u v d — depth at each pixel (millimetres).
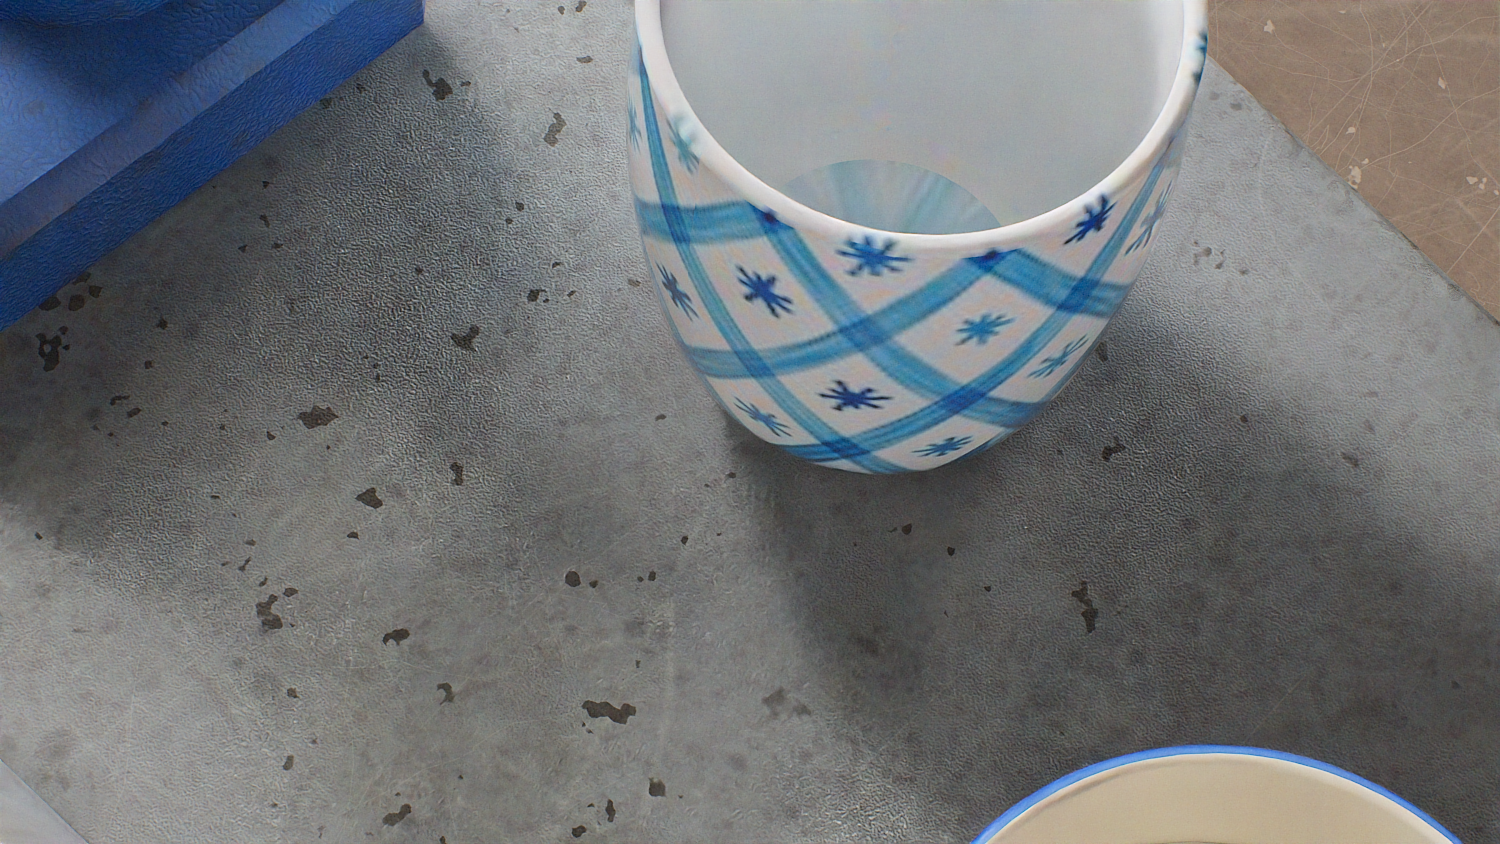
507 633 603
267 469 613
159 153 610
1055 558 613
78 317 623
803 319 546
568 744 595
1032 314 546
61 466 612
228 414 617
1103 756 599
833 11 611
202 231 631
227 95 613
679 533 612
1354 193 646
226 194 635
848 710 600
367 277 629
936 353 549
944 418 574
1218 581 613
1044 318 549
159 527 608
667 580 608
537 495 613
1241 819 501
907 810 593
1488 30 860
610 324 628
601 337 626
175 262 629
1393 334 634
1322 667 607
